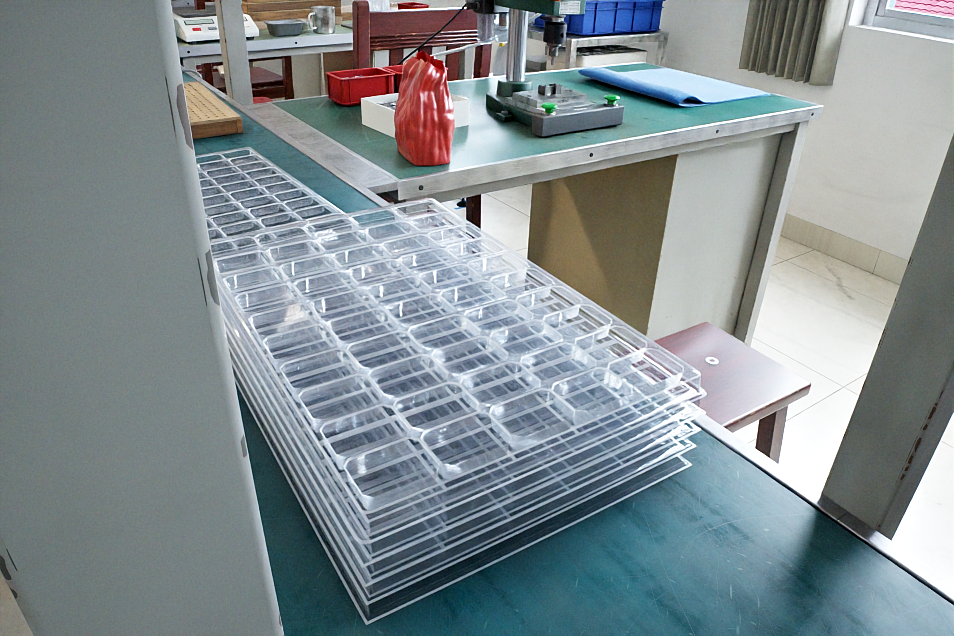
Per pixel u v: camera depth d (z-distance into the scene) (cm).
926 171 228.0
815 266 257.8
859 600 40.7
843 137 249.5
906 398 41.6
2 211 9.0
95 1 8.5
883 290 242.0
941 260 37.8
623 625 39.1
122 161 9.6
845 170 252.2
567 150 120.5
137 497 12.1
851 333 215.1
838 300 234.3
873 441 44.2
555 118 126.5
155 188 10.0
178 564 13.2
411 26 174.3
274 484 48.3
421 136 107.9
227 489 13.1
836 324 219.8
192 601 13.8
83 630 12.6
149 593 13.1
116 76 9.1
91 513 11.7
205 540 13.3
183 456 12.2
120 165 9.6
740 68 269.1
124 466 11.6
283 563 42.3
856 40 235.8
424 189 107.2
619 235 168.4
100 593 12.5
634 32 267.2
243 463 13.1
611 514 46.6
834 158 254.6
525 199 310.5
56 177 9.2
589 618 39.5
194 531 13.1
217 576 13.9
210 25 216.2
